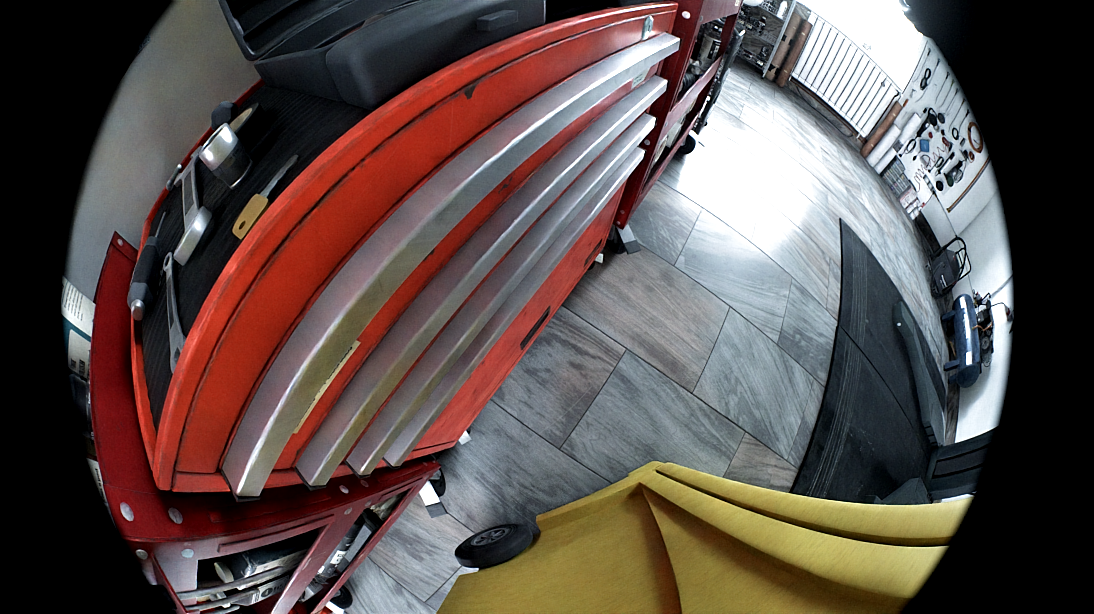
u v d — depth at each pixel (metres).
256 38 0.127
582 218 0.413
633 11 0.178
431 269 0.203
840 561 0.078
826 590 0.066
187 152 0.150
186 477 0.056
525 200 0.236
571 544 0.477
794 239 1.013
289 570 0.219
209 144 0.077
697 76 0.633
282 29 0.150
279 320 0.106
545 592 0.321
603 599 0.259
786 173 1.184
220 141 0.076
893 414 0.652
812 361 0.813
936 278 0.863
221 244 0.091
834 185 1.210
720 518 0.286
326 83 0.106
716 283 0.926
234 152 0.090
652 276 0.933
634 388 0.807
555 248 0.395
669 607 0.190
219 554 0.063
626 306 0.896
